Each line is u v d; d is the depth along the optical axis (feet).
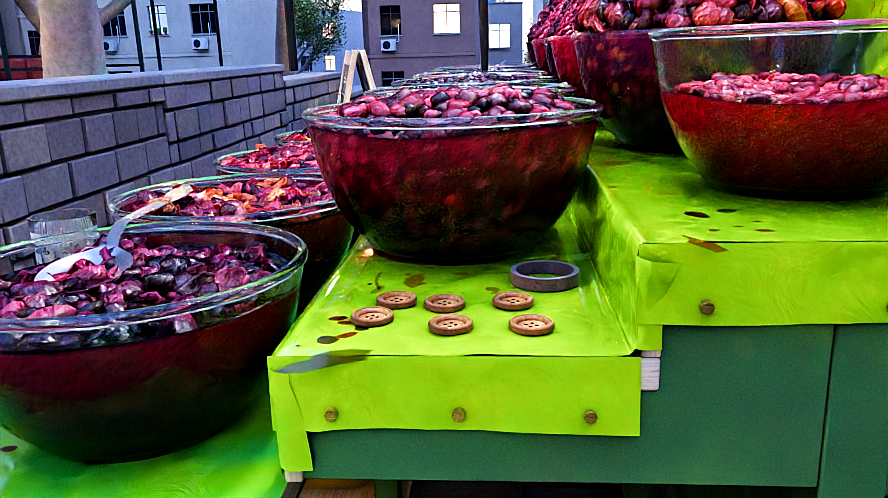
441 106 2.063
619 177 2.157
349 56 9.376
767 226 1.540
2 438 1.941
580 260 2.179
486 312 1.771
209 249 2.265
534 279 1.900
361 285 2.000
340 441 1.605
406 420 1.563
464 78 4.128
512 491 5.209
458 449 1.590
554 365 1.515
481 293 1.905
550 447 1.573
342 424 1.576
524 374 1.524
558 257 2.212
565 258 2.200
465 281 1.998
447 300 1.834
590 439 1.562
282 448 1.595
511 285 1.963
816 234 1.468
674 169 2.261
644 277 1.441
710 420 1.532
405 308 1.806
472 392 1.542
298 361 1.553
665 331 1.490
